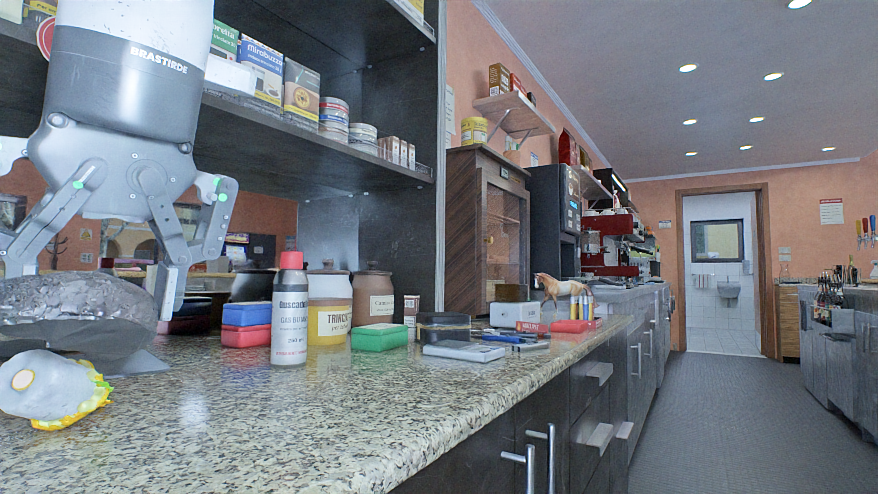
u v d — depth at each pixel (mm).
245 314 766
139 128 222
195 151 847
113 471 280
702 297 7954
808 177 4809
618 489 1326
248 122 683
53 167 218
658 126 3764
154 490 258
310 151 845
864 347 2187
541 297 1732
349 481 281
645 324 2591
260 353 720
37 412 323
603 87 3006
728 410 2951
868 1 1970
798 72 2703
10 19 427
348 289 964
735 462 2107
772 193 4985
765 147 4296
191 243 288
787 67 2644
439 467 416
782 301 4615
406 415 411
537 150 2816
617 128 3836
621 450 1388
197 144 800
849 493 1770
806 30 2235
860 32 2228
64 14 206
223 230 291
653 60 2611
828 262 4664
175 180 262
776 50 2448
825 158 4633
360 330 763
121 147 238
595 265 2747
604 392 1152
